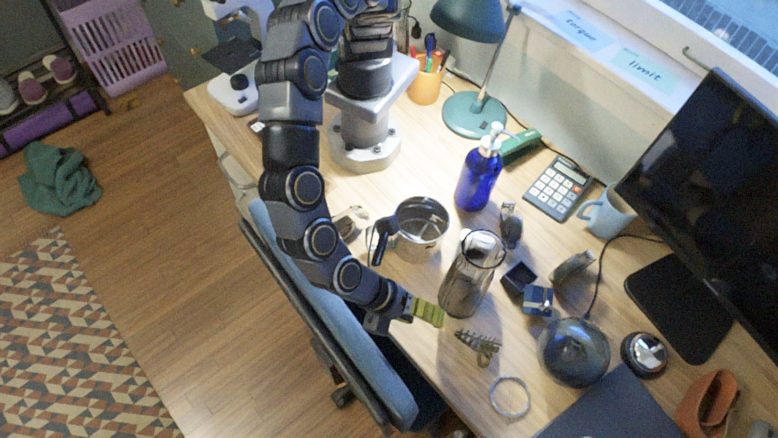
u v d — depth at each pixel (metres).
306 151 0.417
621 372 0.741
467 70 1.164
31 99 1.740
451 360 0.759
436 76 1.011
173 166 1.844
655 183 0.763
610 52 0.824
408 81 0.882
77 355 1.398
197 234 1.682
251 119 1.002
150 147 1.891
